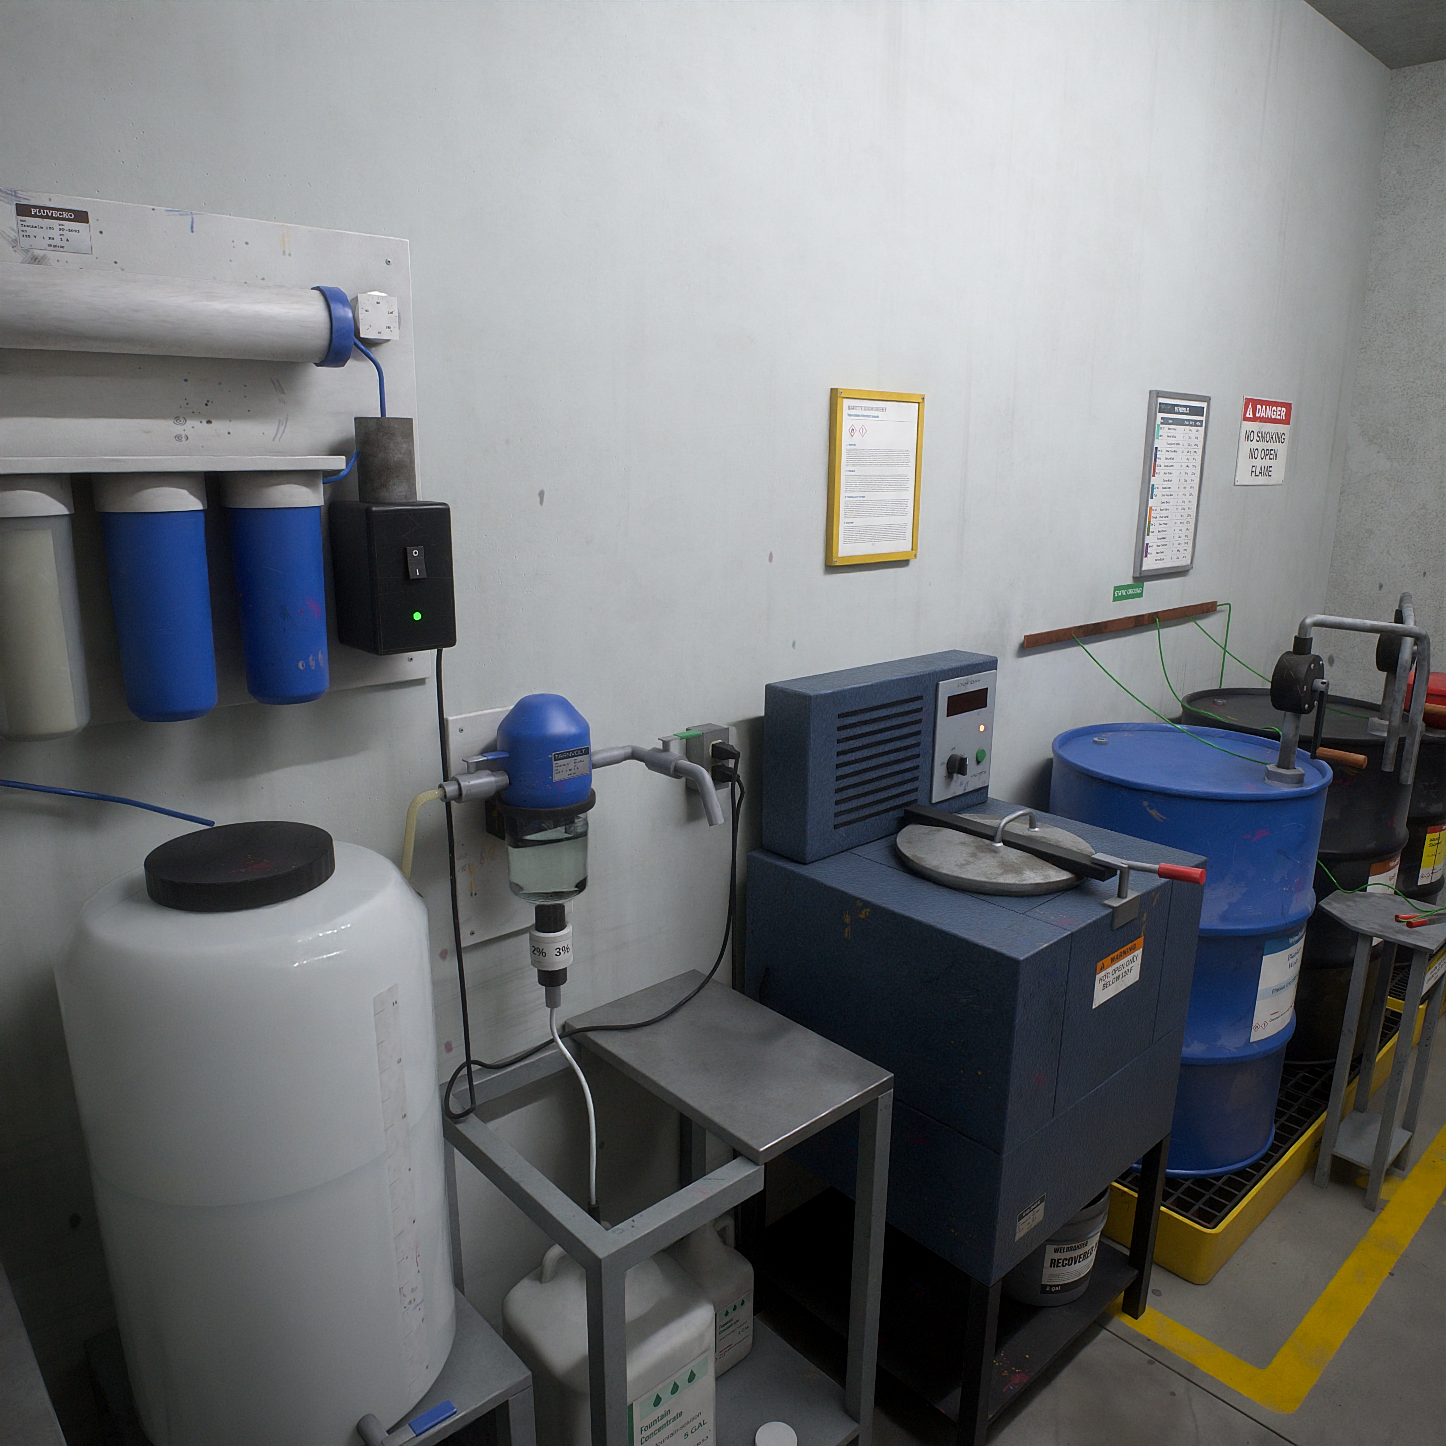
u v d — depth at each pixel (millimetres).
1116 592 2724
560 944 1560
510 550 1532
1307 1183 2526
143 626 1120
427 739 1500
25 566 1042
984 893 1737
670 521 1717
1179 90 2499
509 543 1529
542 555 1570
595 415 1585
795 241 1782
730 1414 1766
